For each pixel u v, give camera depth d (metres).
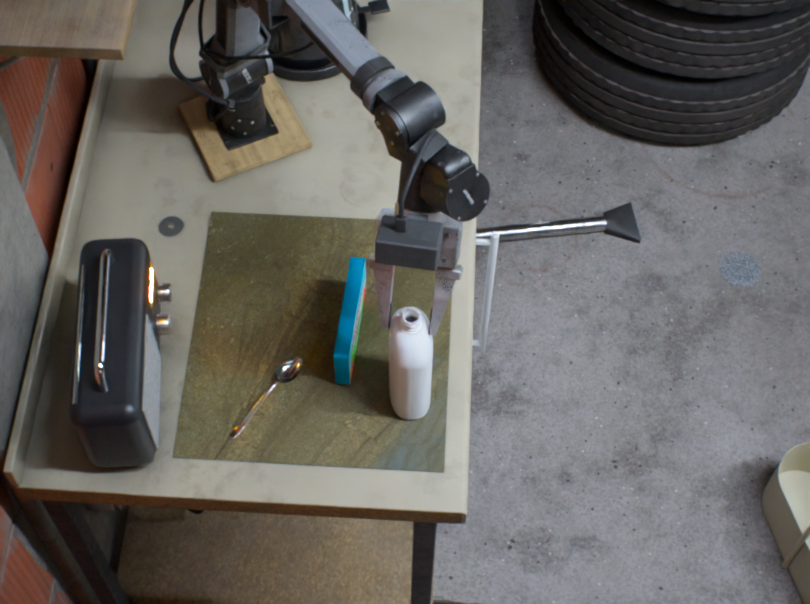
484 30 3.221
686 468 2.606
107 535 2.184
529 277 2.842
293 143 1.899
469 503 2.565
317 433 1.666
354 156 1.901
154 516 2.225
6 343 1.615
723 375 2.717
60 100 1.871
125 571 2.173
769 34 2.719
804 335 2.769
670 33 2.725
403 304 1.768
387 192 1.867
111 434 1.537
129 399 1.521
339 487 1.629
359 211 1.850
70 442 1.659
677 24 2.703
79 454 1.650
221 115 1.847
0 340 1.592
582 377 2.714
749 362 2.734
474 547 2.517
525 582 2.481
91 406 1.514
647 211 2.936
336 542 2.203
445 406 1.687
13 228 1.620
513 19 3.242
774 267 2.859
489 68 3.156
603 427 2.653
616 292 2.823
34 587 1.849
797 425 2.657
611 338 2.763
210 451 1.652
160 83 1.973
